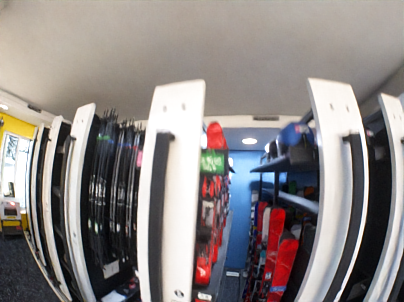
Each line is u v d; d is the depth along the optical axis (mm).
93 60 730
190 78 994
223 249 931
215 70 889
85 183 821
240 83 1002
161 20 520
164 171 453
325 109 408
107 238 931
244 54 718
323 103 415
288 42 563
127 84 1064
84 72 834
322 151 389
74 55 632
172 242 444
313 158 453
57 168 1006
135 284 935
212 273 624
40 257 759
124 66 841
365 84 587
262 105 1289
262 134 1650
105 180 912
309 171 1456
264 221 1043
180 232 447
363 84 600
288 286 454
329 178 356
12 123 1128
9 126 1055
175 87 601
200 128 524
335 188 341
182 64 847
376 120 435
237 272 1989
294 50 602
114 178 1040
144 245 465
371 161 489
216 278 574
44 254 831
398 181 208
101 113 1688
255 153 2611
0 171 828
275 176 1359
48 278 578
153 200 436
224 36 611
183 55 767
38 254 794
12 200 878
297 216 1383
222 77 957
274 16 439
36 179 1101
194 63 835
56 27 355
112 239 889
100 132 977
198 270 551
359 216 238
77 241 569
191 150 509
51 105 1317
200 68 880
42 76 711
